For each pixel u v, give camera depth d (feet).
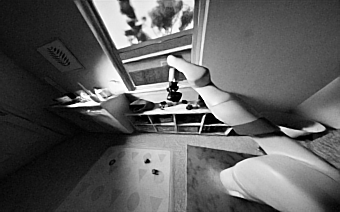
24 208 2.118
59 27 2.235
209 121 3.027
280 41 1.823
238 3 1.542
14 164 3.153
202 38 2.101
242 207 0.787
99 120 3.417
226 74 2.495
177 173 2.330
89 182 2.437
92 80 3.440
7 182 2.839
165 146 3.242
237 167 0.659
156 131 3.844
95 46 2.454
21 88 3.393
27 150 3.438
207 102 0.841
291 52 1.928
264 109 3.245
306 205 0.321
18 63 3.350
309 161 0.413
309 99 2.646
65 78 3.579
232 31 1.818
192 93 3.186
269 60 2.097
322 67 2.046
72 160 3.287
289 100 2.814
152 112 2.878
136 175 2.422
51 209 2.023
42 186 2.548
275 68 2.203
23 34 2.502
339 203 0.301
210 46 2.064
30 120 3.540
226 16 1.676
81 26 2.148
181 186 2.057
